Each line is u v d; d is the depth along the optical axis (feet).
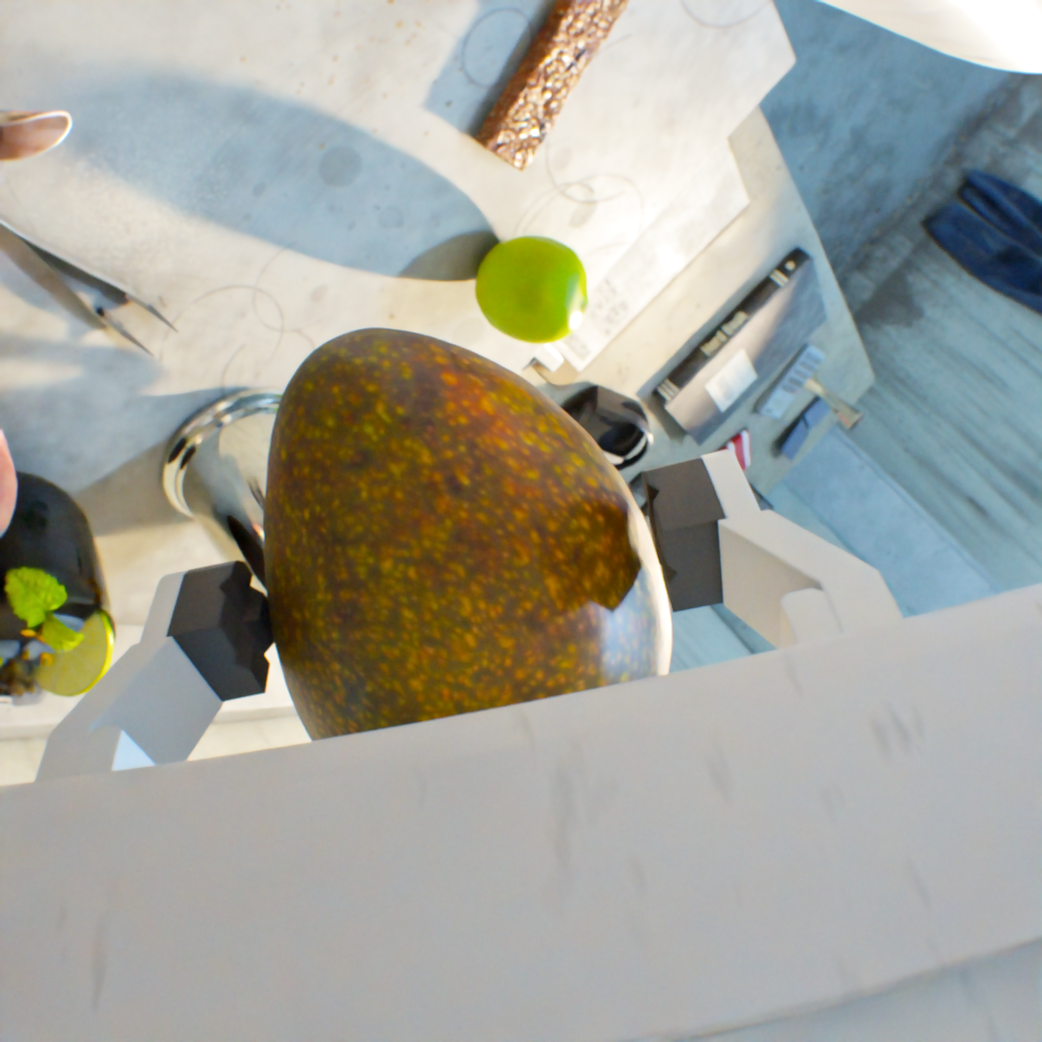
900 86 7.693
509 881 0.244
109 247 1.134
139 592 1.753
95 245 1.116
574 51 1.343
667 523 0.387
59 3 0.831
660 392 3.681
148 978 0.239
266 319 1.440
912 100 8.046
